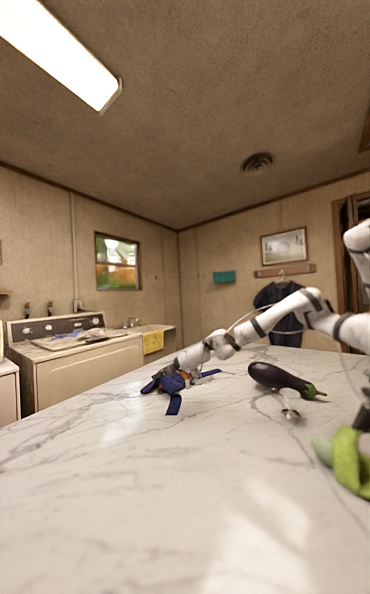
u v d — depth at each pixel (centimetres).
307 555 31.4
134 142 129.9
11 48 79.0
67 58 78.2
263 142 135.7
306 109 112.5
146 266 252.7
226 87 98.2
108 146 132.1
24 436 63.1
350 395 77.1
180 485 44.1
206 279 278.6
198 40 79.5
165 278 281.6
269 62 88.5
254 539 33.8
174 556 32.1
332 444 46.6
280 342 207.2
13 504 41.8
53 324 146.4
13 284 144.2
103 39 77.7
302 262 204.9
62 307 170.1
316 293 55.8
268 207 224.6
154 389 90.6
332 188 188.0
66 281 173.8
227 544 33.3
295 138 133.6
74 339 124.9
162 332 188.6
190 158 147.8
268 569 30.0
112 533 35.7
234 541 33.6
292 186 195.3
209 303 276.4
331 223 189.1
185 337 304.8
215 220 267.5
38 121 111.3
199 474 46.5
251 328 61.0
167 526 36.3
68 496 42.9
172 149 137.8
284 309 58.0
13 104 101.2
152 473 47.4
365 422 43.3
